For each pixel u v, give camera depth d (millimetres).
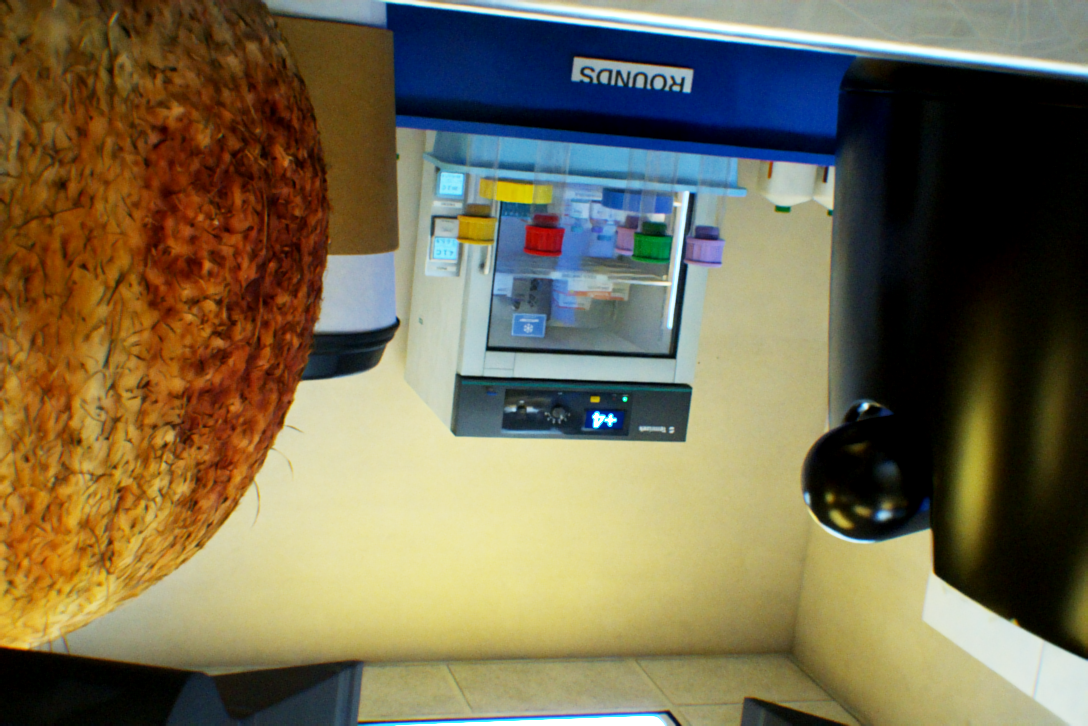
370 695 4209
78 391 204
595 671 4546
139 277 204
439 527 4413
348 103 349
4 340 195
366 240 358
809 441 4711
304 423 4221
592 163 881
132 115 201
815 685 4609
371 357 371
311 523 4295
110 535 222
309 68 343
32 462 205
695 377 4544
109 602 240
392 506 4355
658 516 4616
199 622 4265
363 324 361
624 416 3739
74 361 202
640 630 4690
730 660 4744
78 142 197
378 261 365
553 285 3874
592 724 4193
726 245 4473
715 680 4569
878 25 198
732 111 486
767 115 489
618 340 4109
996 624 3247
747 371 4590
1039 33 205
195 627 4265
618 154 884
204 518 239
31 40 195
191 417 220
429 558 4426
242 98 219
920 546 4151
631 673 4559
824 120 494
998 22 203
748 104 487
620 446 4524
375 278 364
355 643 4420
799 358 4632
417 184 4158
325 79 345
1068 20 206
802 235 4539
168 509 226
